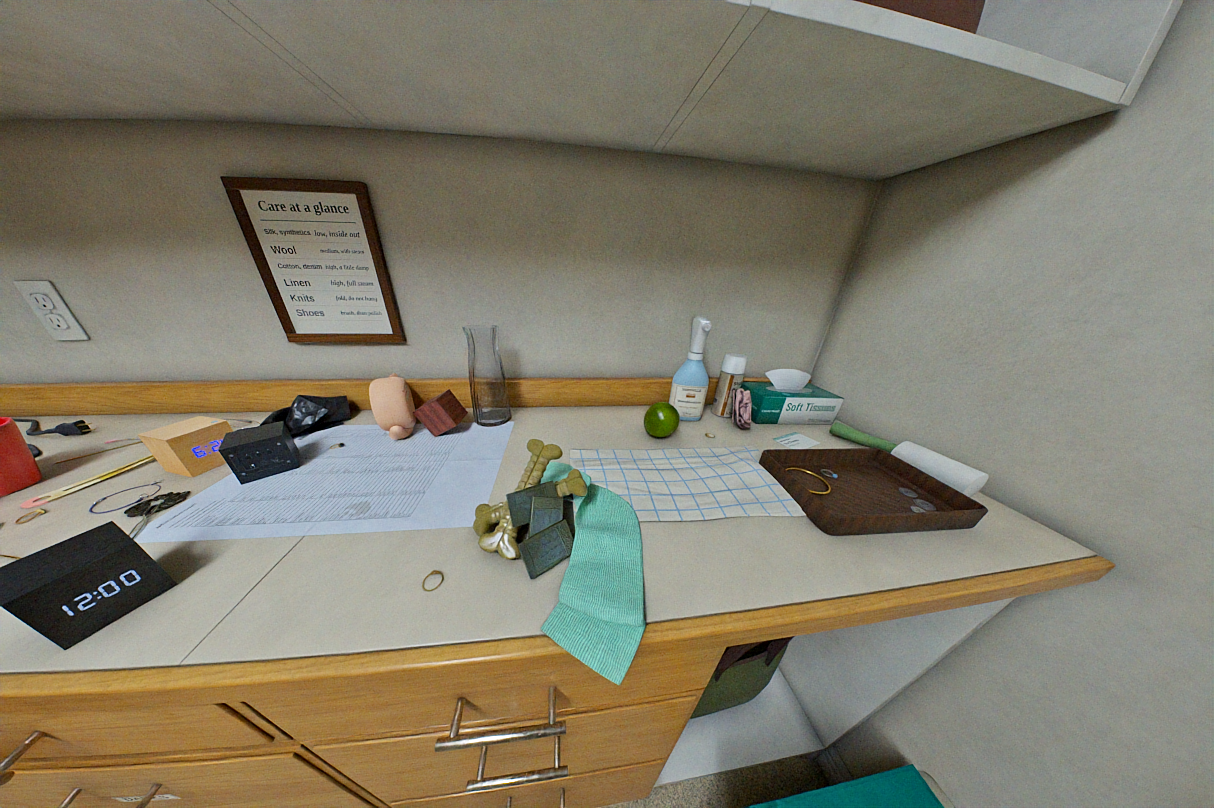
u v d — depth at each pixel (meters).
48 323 0.499
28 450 0.365
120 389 0.547
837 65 0.287
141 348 0.545
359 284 0.542
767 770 0.719
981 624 0.427
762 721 0.739
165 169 0.435
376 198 0.491
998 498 0.425
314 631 0.232
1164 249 0.286
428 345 0.616
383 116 0.414
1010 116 0.337
